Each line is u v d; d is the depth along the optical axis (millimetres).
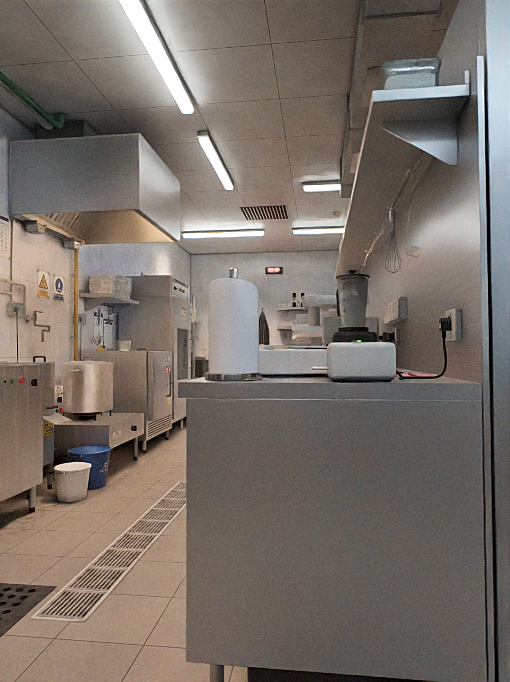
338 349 1216
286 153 4275
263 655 1181
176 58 2894
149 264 6492
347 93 3291
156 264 6773
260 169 4644
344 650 1158
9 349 3537
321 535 1172
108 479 3539
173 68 2930
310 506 1178
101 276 4633
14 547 2299
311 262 8293
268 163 4498
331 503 1172
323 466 1177
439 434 1146
